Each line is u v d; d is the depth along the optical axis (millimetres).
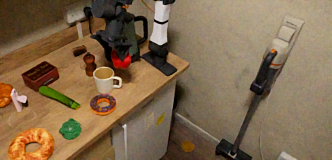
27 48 1260
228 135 1953
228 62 1626
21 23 1192
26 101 1124
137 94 1204
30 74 1156
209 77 1788
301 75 1370
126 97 1186
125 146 1282
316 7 1172
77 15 1355
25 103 1116
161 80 1285
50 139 957
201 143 2092
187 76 1921
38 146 974
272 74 1365
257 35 1417
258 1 1323
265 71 1231
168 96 1500
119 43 934
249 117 1589
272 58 1200
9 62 1222
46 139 947
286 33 1232
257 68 1517
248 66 1548
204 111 1991
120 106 1144
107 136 1148
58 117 1076
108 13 879
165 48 1271
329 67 1262
